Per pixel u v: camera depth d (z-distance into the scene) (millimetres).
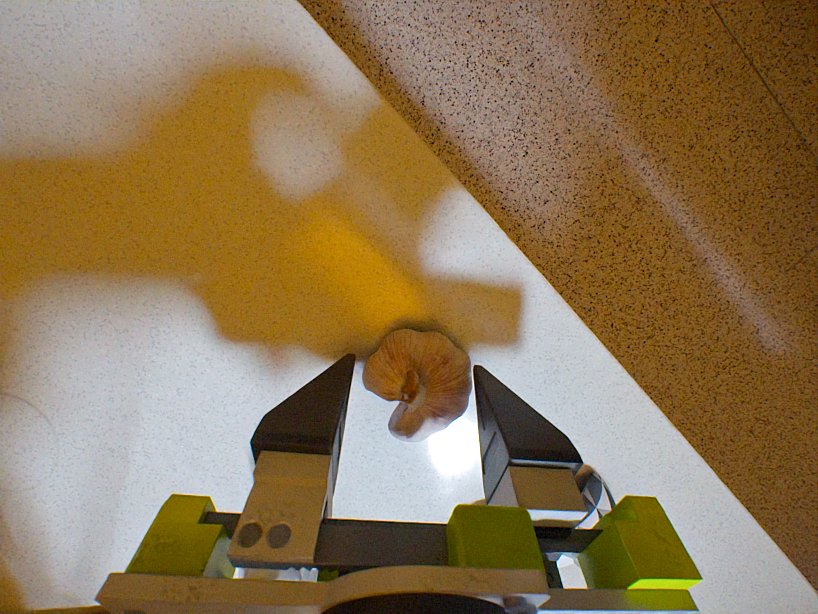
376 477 204
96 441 192
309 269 184
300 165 176
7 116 165
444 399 158
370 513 207
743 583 231
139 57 165
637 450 211
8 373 183
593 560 110
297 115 172
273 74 169
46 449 191
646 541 99
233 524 105
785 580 233
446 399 158
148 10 162
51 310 180
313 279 185
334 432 112
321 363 192
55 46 162
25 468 192
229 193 176
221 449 196
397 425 159
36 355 183
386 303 189
